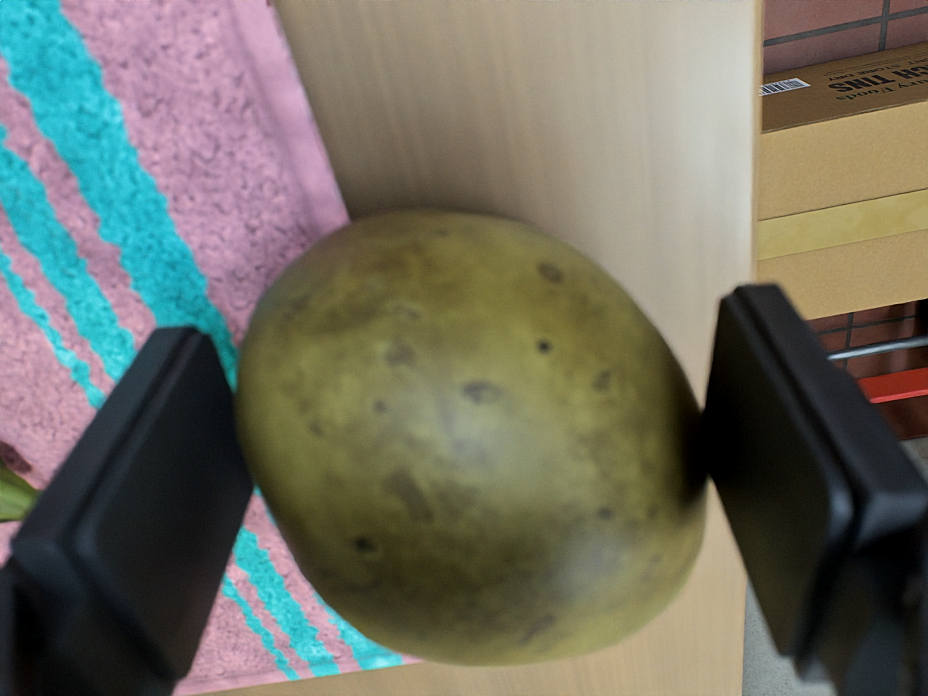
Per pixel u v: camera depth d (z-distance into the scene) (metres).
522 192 0.132
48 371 0.148
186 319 0.141
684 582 0.105
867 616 0.060
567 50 0.117
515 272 0.087
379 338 0.079
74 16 0.109
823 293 0.777
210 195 0.126
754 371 0.080
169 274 0.135
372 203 0.133
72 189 0.125
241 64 0.114
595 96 0.122
